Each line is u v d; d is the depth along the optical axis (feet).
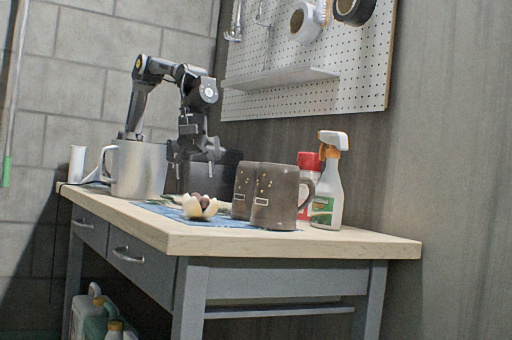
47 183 6.279
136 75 5.370
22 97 6.079
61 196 6.368
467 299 3.374
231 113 6.462
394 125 4.117
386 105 4.195
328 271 3.596
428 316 3.643
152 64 5.230
